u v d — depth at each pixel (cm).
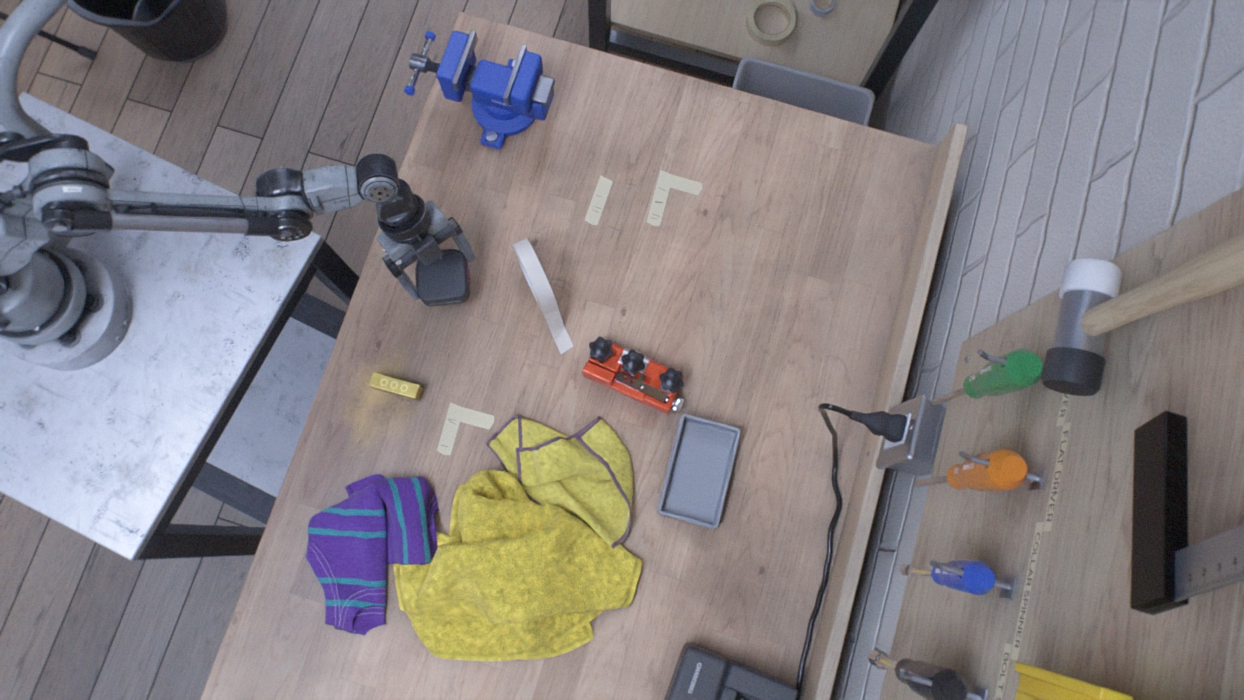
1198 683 43.9
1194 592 42.2
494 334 118.0
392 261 108.5
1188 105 68.9
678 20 202.7
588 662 109.8
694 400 116.4
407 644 110.1
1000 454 66.7
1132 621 50.6
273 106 221.2
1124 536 53.9
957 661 71.7
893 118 191.2
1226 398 48.3
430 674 109.4
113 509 109.5
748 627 110.8
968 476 70.8
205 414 111.9
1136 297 53.7
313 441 115.0
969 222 115.5
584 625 110.3
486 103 120.4
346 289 132.4
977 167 119.3
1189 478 49.4
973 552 74.8
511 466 113.6
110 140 119.1
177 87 222.1
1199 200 63.4
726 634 110.6
